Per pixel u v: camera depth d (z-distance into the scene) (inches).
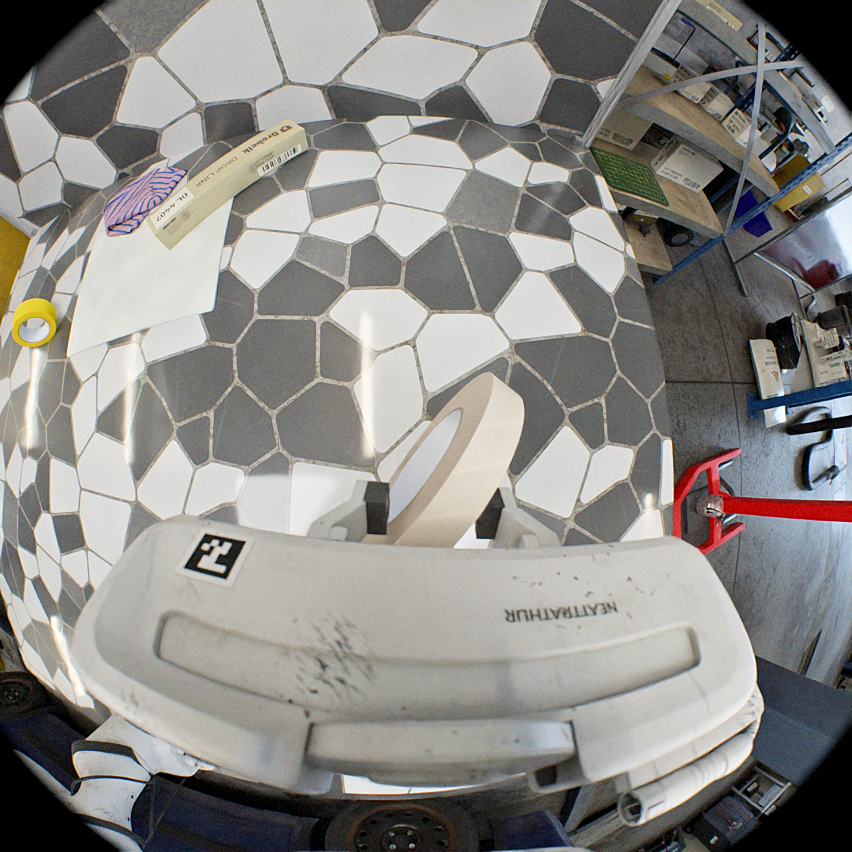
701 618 2.41
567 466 16.51
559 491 16.32
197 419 15.15
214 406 15.32
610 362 17.49
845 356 25.24
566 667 2.33
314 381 15.93
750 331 55.64
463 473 4.70
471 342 16.84
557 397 16.90
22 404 13.42
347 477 15.53
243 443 15.26
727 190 35.38
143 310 15.33
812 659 47.98
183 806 15.61
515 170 18.84
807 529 52.07
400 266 17.05
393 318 16.65
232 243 16.46
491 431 5.03
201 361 15.51
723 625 2.21
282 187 17.20
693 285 54.46
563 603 2.94
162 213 14.09
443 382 16.46
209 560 3.05
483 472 4.78
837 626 51.98
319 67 13.11
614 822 32.10
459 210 17.88
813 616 49.75
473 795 32.08
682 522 47.49
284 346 16.01
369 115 18.53
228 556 3.17
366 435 15.85
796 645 47.60
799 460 53.78
